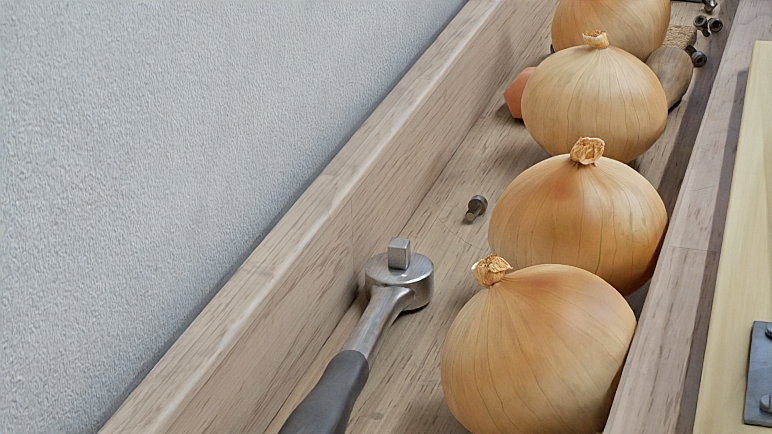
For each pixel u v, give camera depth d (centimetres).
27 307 47.0
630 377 52.3
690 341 54.5
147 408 51.2
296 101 68.7
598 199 63.7
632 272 63.9
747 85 73.7
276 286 59.9
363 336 64.0
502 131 89.2
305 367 64.7
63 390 50.0
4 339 45.9
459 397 56.2
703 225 63.3
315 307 65.1
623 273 63.7
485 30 90.5
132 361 55.0
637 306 69.3
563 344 54.3
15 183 45.4
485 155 86.0
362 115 78.8
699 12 109.4
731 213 60.2
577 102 78.9
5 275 45.5
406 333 67.5
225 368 55.6
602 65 79.6
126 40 51.4
